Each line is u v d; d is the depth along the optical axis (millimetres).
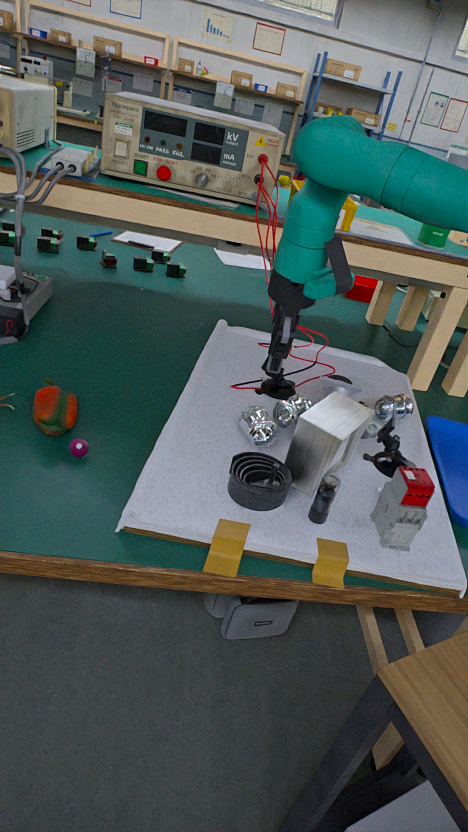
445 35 5428
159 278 1657
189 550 741
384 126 5457
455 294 1211
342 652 1495
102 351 1179
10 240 1605
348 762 805
